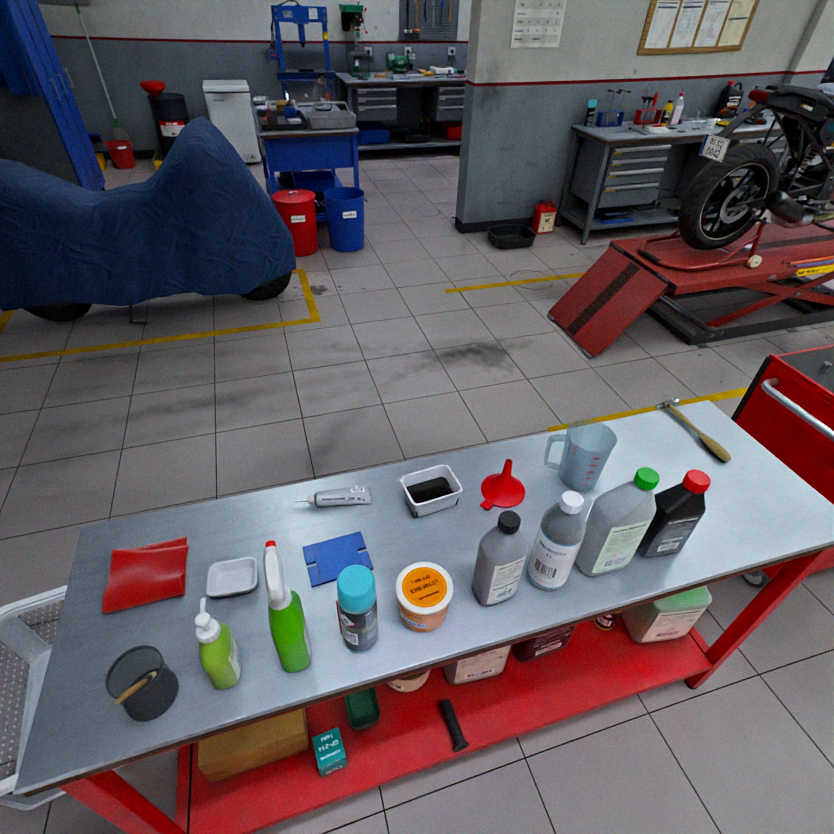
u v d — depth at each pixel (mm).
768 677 1791
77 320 3509
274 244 3444
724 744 1631
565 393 3003
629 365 3238
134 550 1082
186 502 2328
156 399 2882
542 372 3160
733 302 3913
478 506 1209
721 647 1572
